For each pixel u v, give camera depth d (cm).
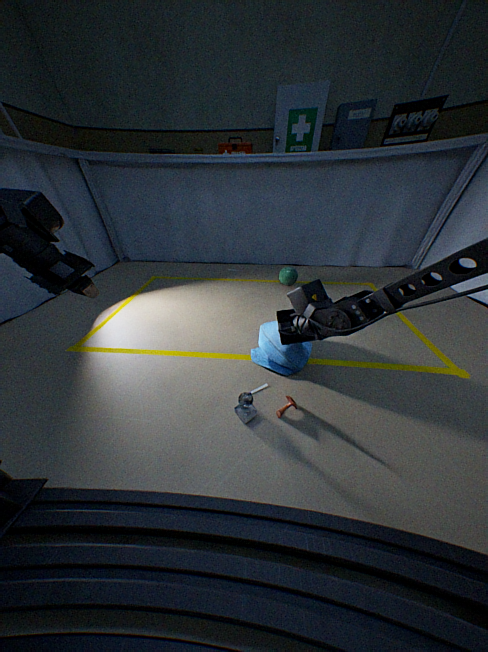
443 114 136.2
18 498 35.9
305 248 127.8
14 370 63.3
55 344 72.2
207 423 48.5
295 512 33.3
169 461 42.5
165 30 131.9
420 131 139.3
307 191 110.9
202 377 59.4
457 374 60.5
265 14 124.2
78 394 55.8
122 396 54.8
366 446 44.6
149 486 39.4
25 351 69.8
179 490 38.8
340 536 32.1
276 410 51.0
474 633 27.6
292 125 133.1
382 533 32.1
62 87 152.2
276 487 38.9
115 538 34.8
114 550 31.1
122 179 116.1
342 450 43.9
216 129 150.2
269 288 106.0
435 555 31.1
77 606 28.4
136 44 136.3
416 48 125.2
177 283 111.8
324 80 122.5
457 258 23.7
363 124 134.4
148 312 88.2
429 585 29.4
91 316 86.0
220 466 41.6
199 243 131.7
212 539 33.0
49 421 50.2
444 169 102.8
